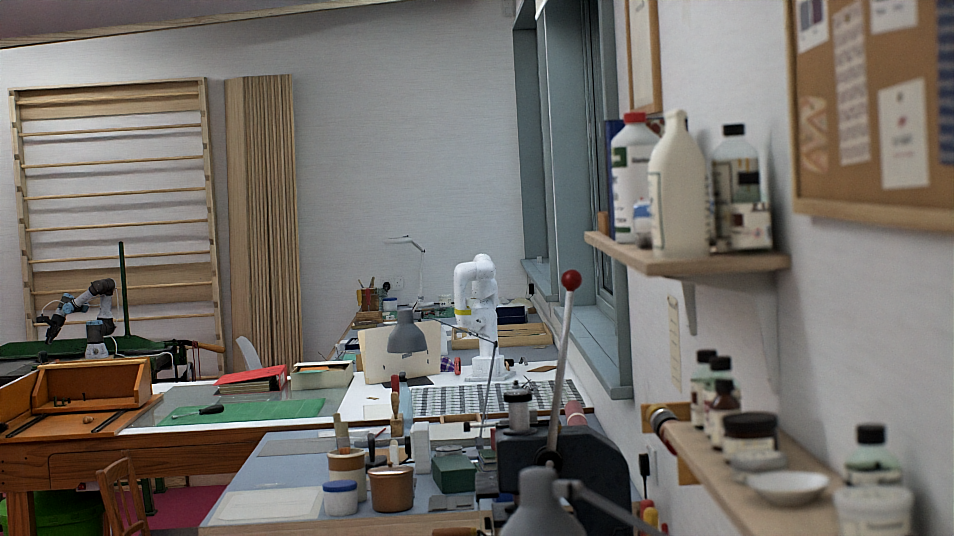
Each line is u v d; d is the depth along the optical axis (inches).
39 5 266.19
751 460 71.21
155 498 332.76
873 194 62.17
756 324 91.27
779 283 83.93
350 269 392.97
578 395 224.93
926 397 58.11
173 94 386.52
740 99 92.19
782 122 80.77
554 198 276.96
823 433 75.51
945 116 52.41
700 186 81.81
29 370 317.34
